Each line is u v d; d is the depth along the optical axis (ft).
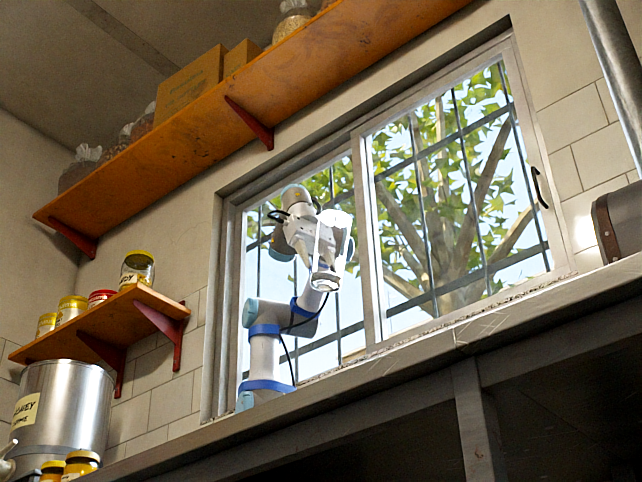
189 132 9.296
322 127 8.727
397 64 8.341
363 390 3.900
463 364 3.639
